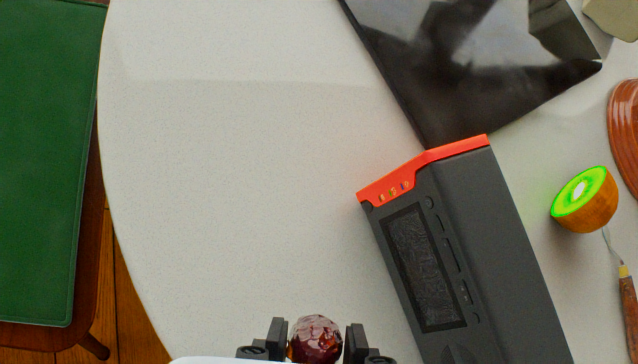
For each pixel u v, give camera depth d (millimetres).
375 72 408
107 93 328
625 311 431
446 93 418
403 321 358
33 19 593
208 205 332
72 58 601
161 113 337
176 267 314
